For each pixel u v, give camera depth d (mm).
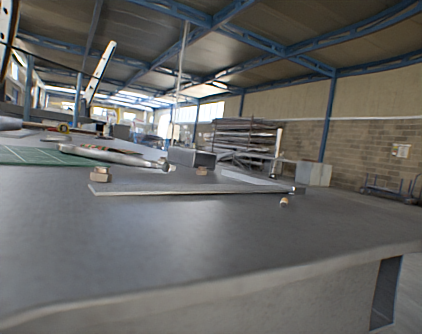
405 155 8038
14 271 87
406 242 196
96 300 79
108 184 239
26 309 71
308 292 205
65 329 75
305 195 374
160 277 98
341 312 240
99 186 228
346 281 235
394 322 301
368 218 266
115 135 16064
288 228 189
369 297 266
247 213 216
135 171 376
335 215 260
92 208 171
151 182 301
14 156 335
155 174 373
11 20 2122
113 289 85
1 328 68
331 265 144
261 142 13330
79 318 77
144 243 127
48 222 135
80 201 183
